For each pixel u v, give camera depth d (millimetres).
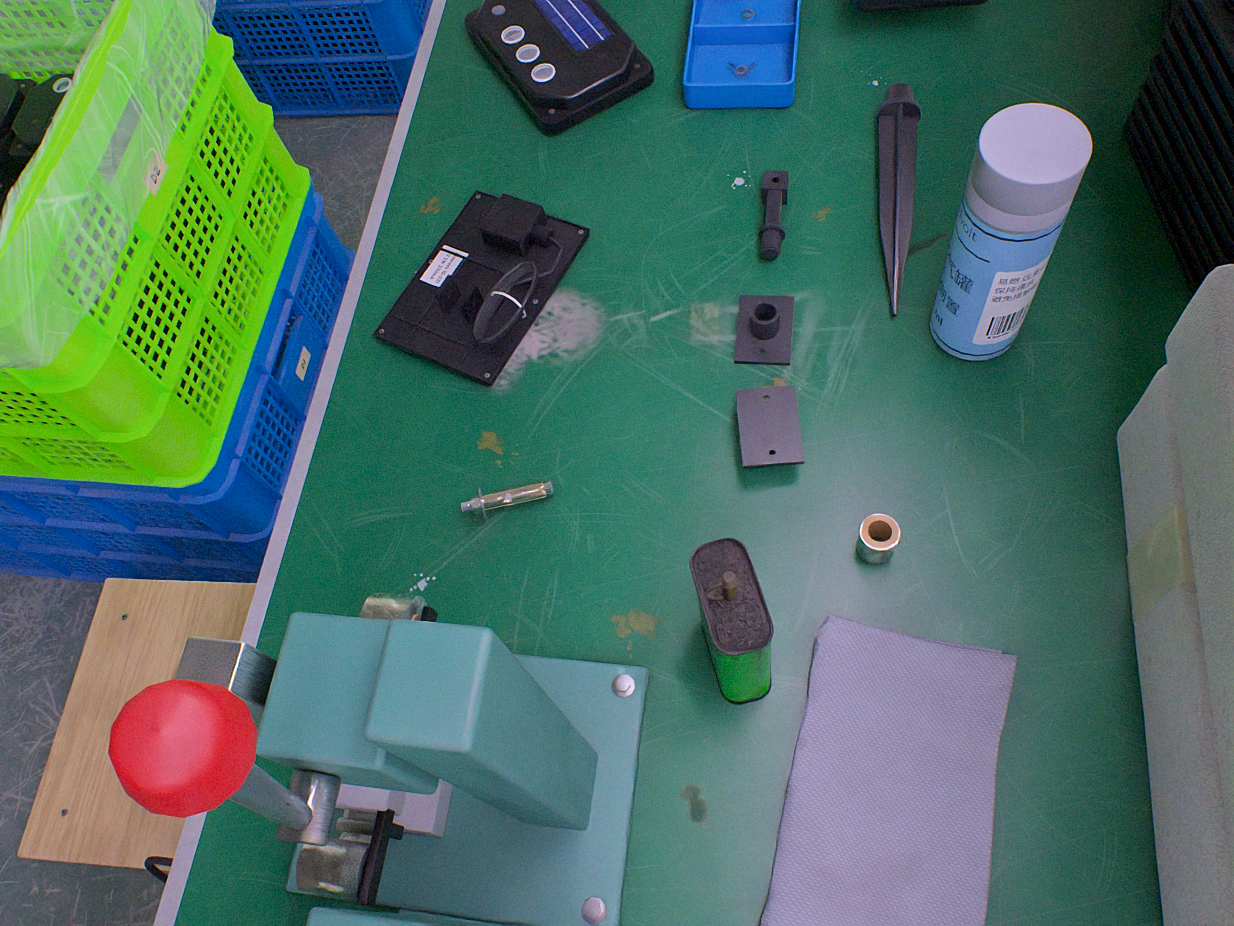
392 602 591
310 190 1351
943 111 860
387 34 1842
